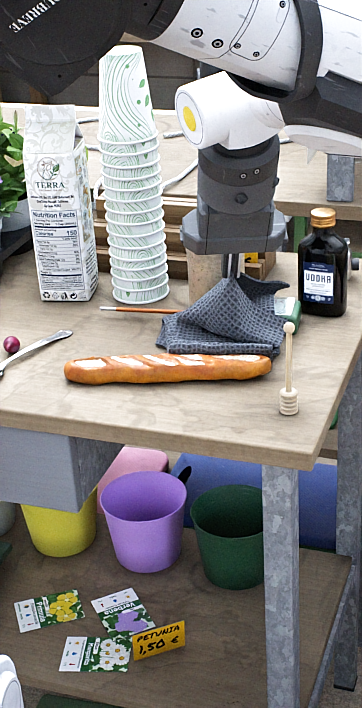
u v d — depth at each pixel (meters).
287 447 1.121
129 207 1.387
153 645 1.547
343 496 1.684
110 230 1.423
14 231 1.602
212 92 1.050
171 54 3.580
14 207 1.515
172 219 1.546
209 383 1.250
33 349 1.350
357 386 1.581
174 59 3.585
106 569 1.734
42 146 1.379
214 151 1.115
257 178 1.125
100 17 0.644
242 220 1.194
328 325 1.367
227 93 1.054
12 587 1.707
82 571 1.733
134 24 0.712
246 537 1.605
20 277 1.554
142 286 1.441
